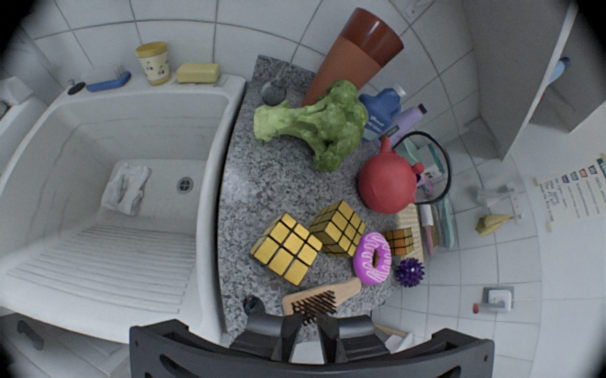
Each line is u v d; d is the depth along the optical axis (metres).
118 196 0.211
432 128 0.412
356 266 0.210
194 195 0.384
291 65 0.230
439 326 0.388
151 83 0.119
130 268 0.124
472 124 0.285
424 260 0.396
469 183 0.386
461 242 0.414
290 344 0.070
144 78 0.113
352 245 0.169
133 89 0.100
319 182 0.246
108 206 0.181
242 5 0.082
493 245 0.256
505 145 0.156
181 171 0.374
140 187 0.279
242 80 0.238
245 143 0.202
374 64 0.141
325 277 0.201
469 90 0.177
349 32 0.106
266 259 0.120
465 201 0.410
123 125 0.147
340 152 0.168
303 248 0.139
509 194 0.197
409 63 0.191
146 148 0.262
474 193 0.363
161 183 0.327
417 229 0.400
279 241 0.130
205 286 0.126
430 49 0.130
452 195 0.479
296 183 0.224
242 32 0.137
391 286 0.267
